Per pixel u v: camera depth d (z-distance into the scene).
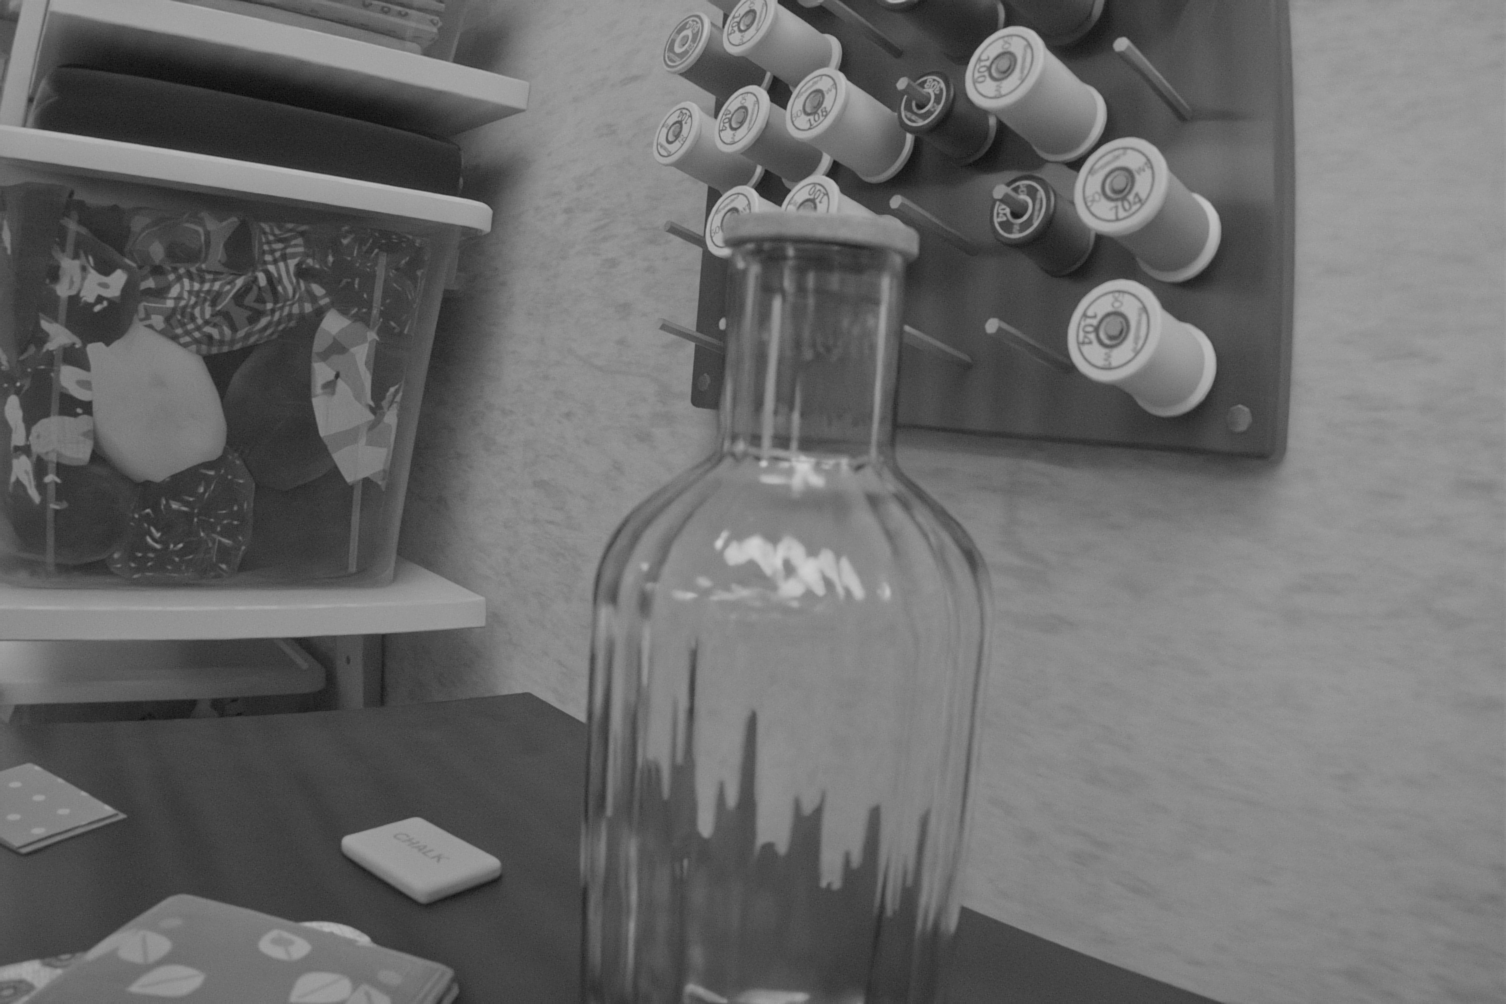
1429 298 0.271
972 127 0.361
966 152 0.369
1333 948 0.263
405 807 0.396
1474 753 0.243
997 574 0.378
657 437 0.536
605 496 0.566
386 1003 0.230
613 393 0.568
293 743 0.444
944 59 0.396
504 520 0.648
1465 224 0.263
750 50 0.409
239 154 0.529
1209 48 0.313
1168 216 0.284
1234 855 0.294
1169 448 0.315
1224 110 0.309
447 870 0.329
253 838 0.338
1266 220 0.296
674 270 0.538
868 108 0.381
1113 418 0.331
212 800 0.362
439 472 0.724
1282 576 0.298
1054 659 0.356
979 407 0.371
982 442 0.389
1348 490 0.285
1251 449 0.294
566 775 0.460
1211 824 0.302
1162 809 0.316
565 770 0.466
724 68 0.446
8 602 0.422
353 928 0.290
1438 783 0.250
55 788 0.330
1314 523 0.292
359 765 0.433
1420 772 0.255
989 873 0.363
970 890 0.368
